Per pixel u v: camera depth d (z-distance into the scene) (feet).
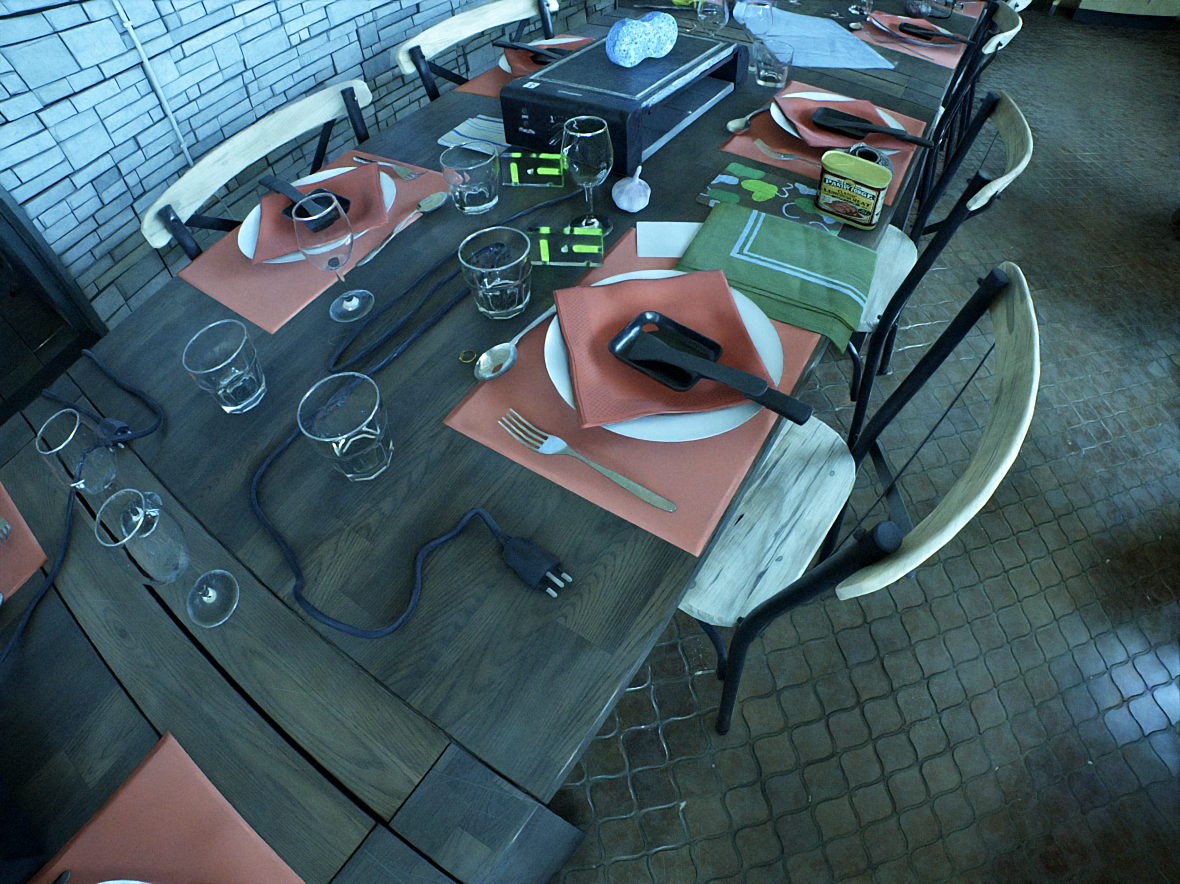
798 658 4.081
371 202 2.960
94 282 5.882
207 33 5.635
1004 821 3.229
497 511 1.965
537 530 1.920
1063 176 8.061
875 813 3.393
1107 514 4.528
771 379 2.132
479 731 1.562
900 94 3.854
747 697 3.947
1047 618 4.049
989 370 5.574
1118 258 6.764
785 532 2.994
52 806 1.381
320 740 1.543
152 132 5.659
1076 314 6.071
